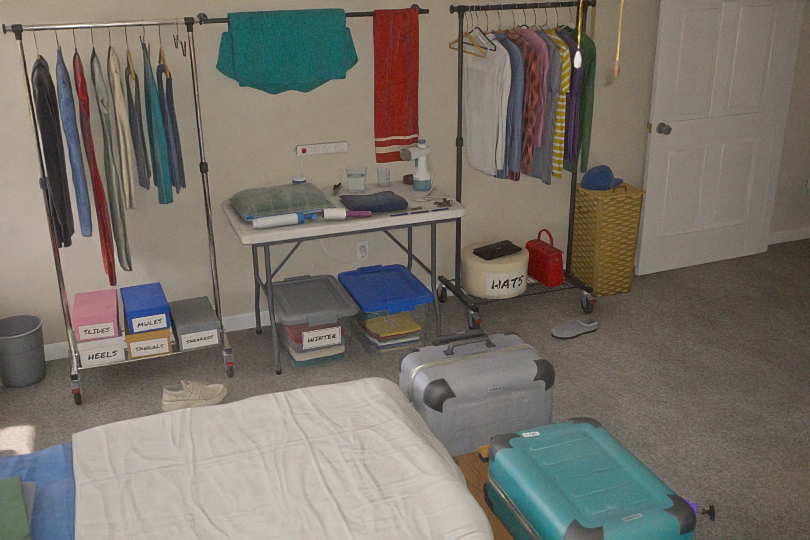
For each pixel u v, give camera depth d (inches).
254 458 89.91
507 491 88.59
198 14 156.55
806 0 203.39
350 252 184.16
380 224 156.62
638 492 82.88
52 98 145.62
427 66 175.73
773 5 193.67
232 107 164.70
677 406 149.60
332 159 175.45
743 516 121.39
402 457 89.74
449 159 184.80
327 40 159.20
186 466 88.64
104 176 160.78
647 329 178.56
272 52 156.34
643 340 173.80
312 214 154.00
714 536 117.47
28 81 139.71
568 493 82.86
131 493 84.47
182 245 170.62
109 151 141.53
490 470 92.15
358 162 177.68
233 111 165.03
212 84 161.91
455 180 187.06
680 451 136.69
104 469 88.30
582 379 158.99
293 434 94.24
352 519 80.43
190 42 146.32
